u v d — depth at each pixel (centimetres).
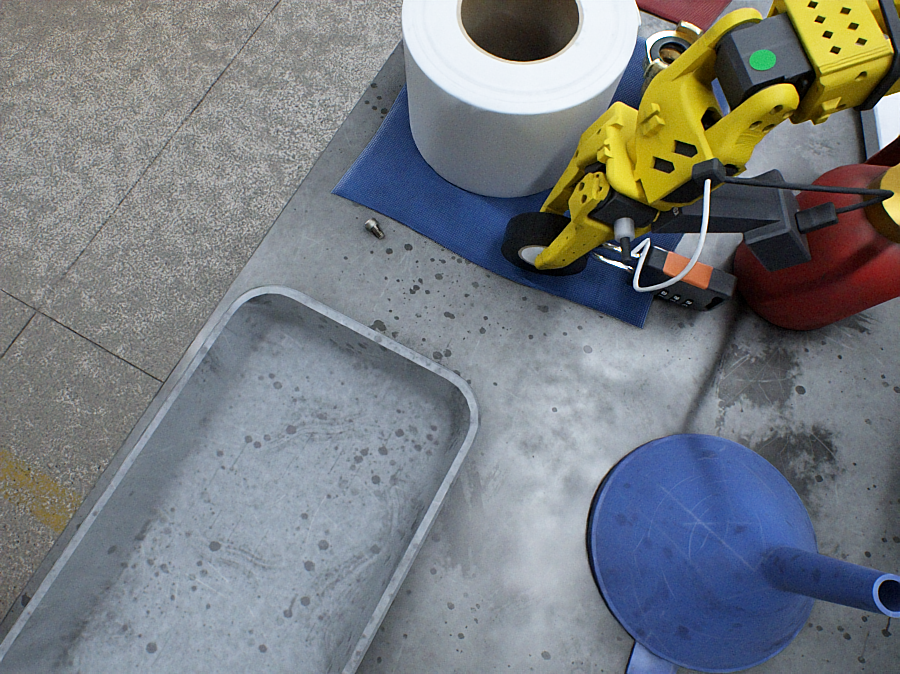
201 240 140.1
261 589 35.2
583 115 34.8
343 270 41.5
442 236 42.1
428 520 32.9
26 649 32.0
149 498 36.1
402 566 32.2
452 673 34.2
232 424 38.1
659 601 31.8
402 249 41.9
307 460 37.4
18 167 145.9
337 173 43.7
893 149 34.6
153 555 35.7
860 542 36.2
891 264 30.8
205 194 143.7
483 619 35.0
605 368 39.4
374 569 35.3
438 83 33.4
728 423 38.4
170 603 35.0
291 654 34.2
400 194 43.0
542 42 40.7
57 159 146.6
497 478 37.4
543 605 35.2
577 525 36.5
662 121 27.0
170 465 36.6
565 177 35.3
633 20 34.7
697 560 29.8
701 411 38.6
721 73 25.3
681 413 38.6
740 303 40.8
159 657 34.1
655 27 47.6
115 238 140.3
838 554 36.0
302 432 37.9
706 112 26.7
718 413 38.6
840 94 23.2
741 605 28.5
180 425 36.0
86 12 160.0
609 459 37.7
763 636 30.4
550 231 35.5
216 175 145.2
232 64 154.8
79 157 146.7
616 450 37.9
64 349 132.3
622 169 28.9
